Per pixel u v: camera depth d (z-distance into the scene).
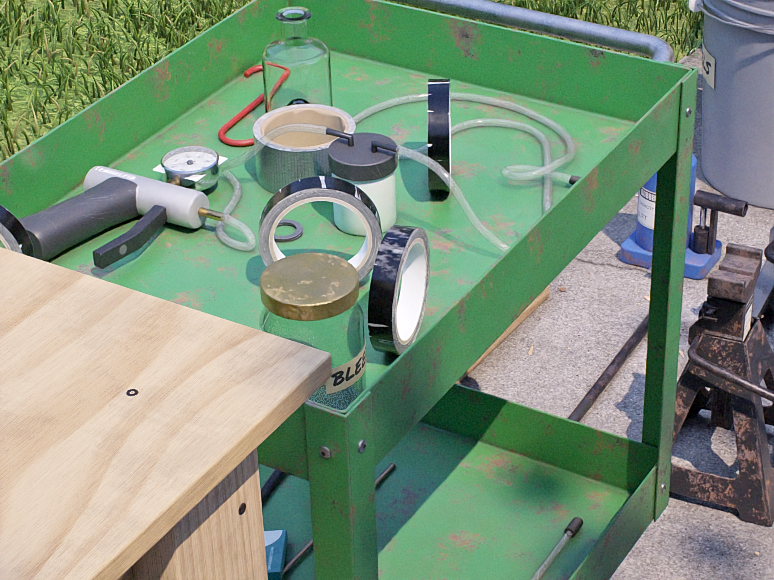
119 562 1.009
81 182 1.737
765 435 2.204
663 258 1.875
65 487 1.054
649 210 2.648
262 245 1.541
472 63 1.878
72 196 1.722
